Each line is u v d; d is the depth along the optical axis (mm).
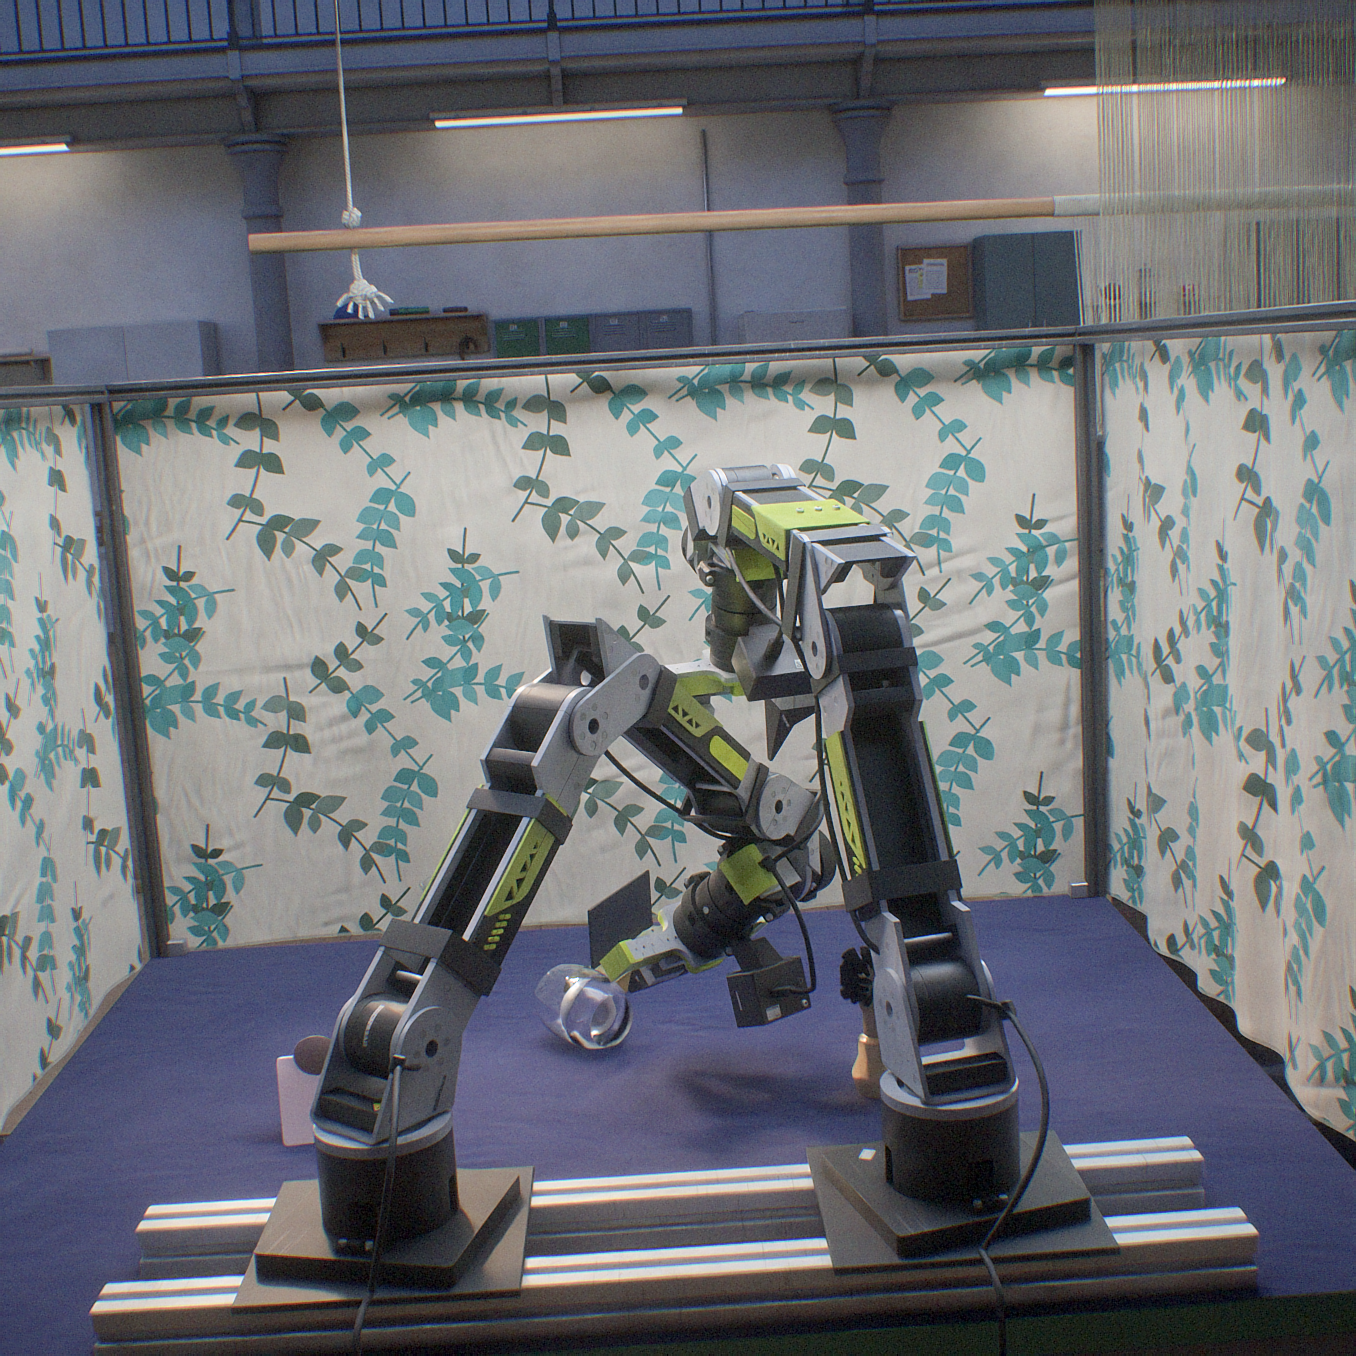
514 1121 1545
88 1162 1508
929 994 1230
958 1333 1182
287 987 1927
